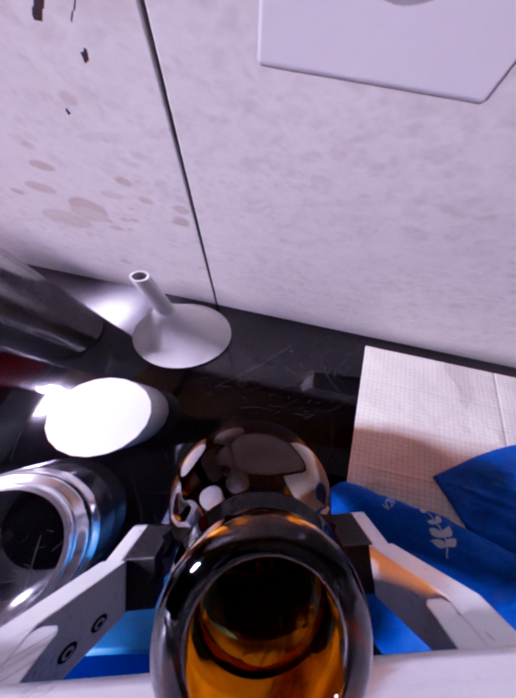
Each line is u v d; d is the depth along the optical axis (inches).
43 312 6.32
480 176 3.52
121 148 4.32
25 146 4.72
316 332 9.63
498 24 2.28
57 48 3.18
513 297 5.78
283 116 3.35
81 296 9.61
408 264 5.50
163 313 6.64
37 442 6.88
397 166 3.63
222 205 5.05
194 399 7.87
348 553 2.54
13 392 7.53
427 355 9.50
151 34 2.93
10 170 5.40
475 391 8.82
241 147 3.86
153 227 6.20
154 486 6.57
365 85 2.88
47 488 5.57
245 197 4.74
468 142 3.18
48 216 6.73
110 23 2.85
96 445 5.65
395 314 7.68
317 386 8.45
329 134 3.43
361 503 6.31
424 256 5.17
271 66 2.90
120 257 8.02
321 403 8.15
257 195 4.64
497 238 4.40
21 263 5.90
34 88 3.70
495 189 3.64
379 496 6.52
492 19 2.26
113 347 8.59
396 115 3.08
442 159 3.42
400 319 7.91
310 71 2.86
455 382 8.94
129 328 9.04
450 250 4.88
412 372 9.01
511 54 2.43
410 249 5.07
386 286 6.43
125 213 5.93
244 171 4.23
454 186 3.73
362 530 2.78
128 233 6.67
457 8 2.25
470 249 4.75
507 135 3.03
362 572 2.51
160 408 6.90
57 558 5.69
